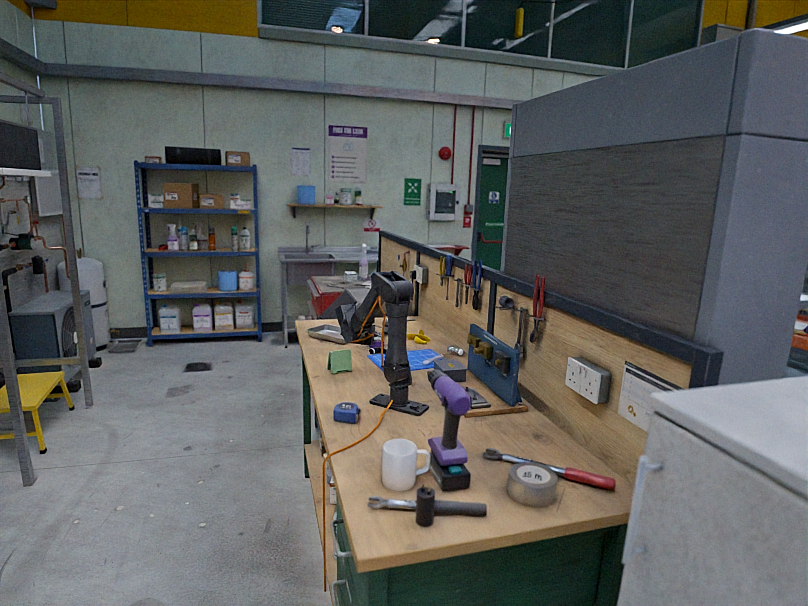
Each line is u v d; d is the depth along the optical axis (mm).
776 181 1002
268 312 5468
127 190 4821
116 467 2787
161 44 4618
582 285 1466
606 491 1174
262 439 3178
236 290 5093
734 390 837
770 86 945
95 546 2160
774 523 612
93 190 4736
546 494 1104
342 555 1189
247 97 4927
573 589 1204
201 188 5002
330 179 5321
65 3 4333
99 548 2150
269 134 5061
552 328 1608
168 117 4775
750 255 1026
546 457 1324
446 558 1030
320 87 4998
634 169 1241
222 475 2760
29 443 2993
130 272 4995
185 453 2971
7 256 3689
